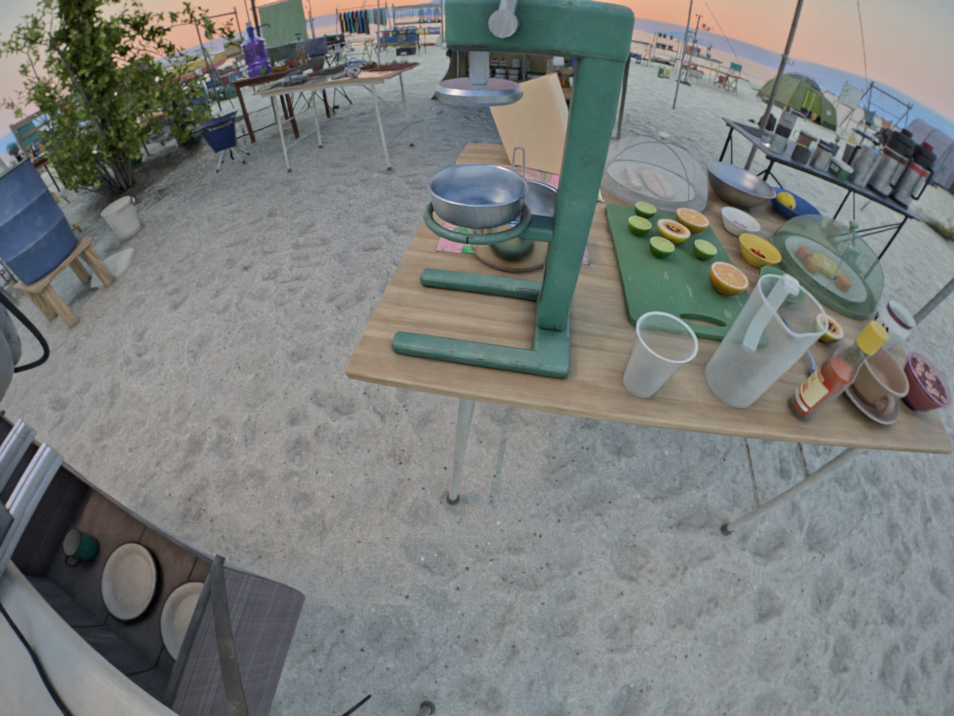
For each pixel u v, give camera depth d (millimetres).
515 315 531
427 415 1240
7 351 171
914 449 341
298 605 678
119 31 1802
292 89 2114
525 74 3962
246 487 1055
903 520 799
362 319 1543
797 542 857
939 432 344
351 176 2541
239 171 2860
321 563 916
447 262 615
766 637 690
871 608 642
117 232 2151
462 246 643
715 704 601
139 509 963
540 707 666
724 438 1136
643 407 426
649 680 680
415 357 483
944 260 2287
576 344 494
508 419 1226
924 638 491
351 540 965
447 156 2738
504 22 207
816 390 360
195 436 1167
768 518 928
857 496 911
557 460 1124
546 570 906
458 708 673
